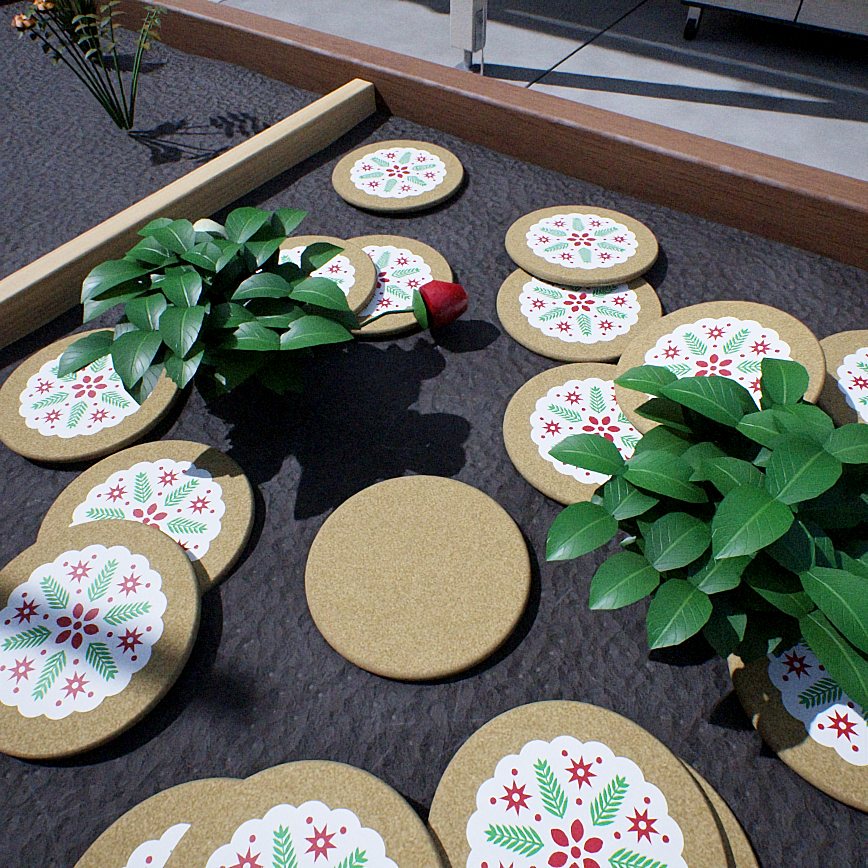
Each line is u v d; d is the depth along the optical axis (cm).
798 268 44.1
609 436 34.7
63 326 42.3
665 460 26.1
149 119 59.1
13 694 26.7
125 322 32.0
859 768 24.3
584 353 38.7
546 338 39.5
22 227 48.7
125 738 26.5
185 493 32.9
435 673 27.0
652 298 41.6
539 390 36.9
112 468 34.0
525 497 33.2
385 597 29.1
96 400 36.8
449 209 49.4
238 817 23.3
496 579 29.5
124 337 29.5
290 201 50.6
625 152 48.4
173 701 27.2
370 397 37.6
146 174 53.8
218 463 34.1
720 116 213.1
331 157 54.8
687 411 27.6
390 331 40.4
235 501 32.6
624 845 22.6
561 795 23.6
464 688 27.1
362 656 27.5
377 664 27.2
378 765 25.4
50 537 30.6
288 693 27.1
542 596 29.8
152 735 26.5
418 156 52.9
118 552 30.0
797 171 44.4
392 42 256.4
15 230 48.5
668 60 240.8
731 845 23.1
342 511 32.0
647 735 24.9
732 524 21.7
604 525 25.0
